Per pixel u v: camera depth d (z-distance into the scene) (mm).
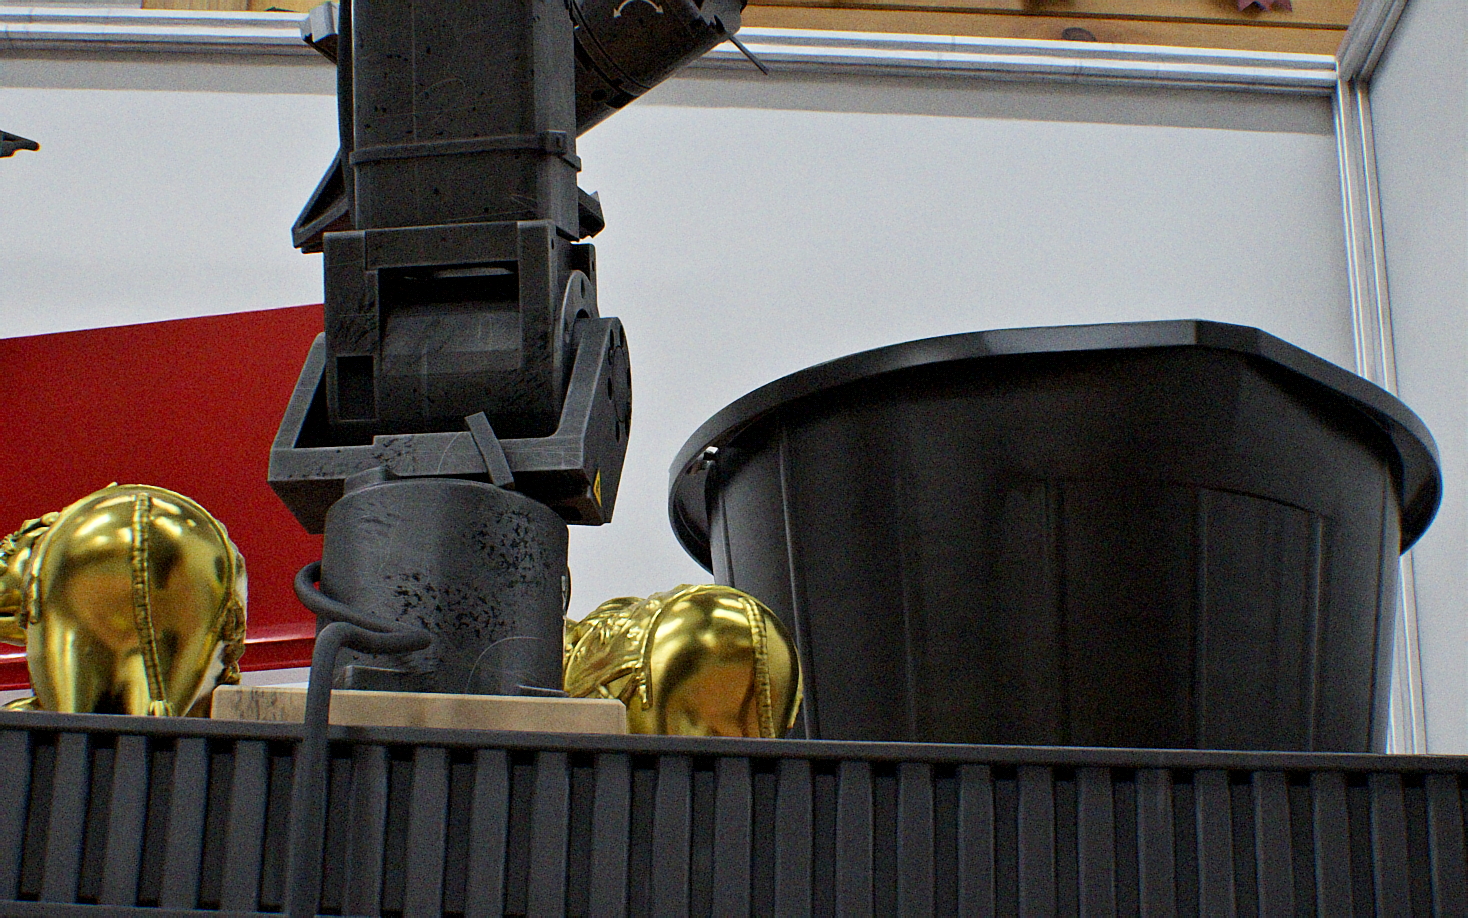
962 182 1583
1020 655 945
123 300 1527
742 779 525
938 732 948
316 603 600
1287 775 531
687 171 1577
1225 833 525
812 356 1532
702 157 1581
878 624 971
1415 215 1492
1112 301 1556
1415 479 1083
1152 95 1613
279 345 1065
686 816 521
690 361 1527
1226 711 945
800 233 1564
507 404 643
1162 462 959
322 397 671
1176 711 939
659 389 1520
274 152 1570
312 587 611
